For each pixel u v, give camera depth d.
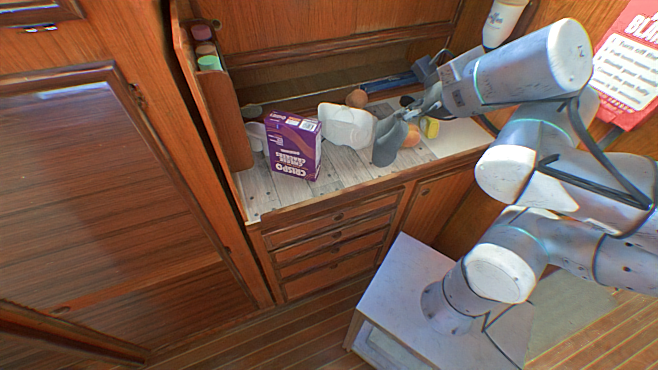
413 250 0.970
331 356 1.366
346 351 1.382
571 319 1.504
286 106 1.174
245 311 1.340
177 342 1.278
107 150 0.494
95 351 1.021
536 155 0.359
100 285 0.765
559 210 0.376
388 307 0.845
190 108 0.554
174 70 0.497
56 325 0.813
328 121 0.849
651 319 1.518
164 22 0.547
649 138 0.682
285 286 1.251
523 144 0.378
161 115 0.500
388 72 1.380
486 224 1.265
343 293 1.563
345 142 0.924
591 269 0.466
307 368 1.332
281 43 0.906
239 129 0.656
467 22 1.068
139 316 0.976
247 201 0.867
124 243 0.682
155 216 0.658
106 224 0.617
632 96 0.653
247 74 1.220
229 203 0.752
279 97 1.215
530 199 0.387
